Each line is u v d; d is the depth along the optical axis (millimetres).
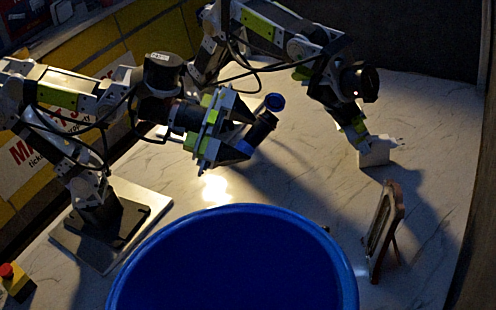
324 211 772
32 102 623
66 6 2330
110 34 2346
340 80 659
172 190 920
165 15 2711
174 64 635
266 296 567
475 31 904
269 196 839
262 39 1372
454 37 960
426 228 676
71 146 749
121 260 774
